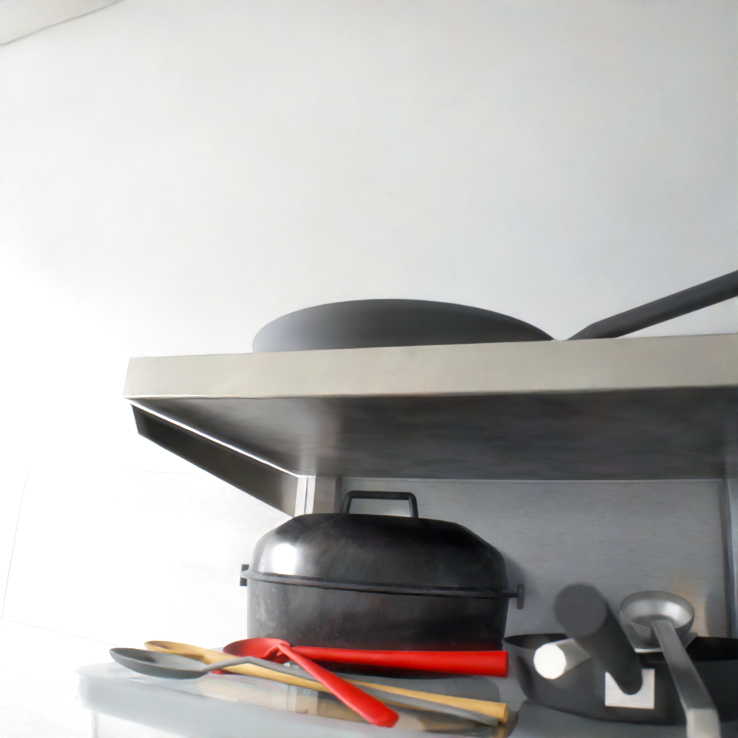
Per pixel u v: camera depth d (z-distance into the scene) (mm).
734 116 969
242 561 956
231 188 1247
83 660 975
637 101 1036
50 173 1464
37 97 1616
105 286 1261
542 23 1162
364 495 753
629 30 1095
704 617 735
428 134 1145
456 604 606
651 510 804
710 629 728
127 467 1088
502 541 851
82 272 1298
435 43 1224
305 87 1289
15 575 1076
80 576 1034
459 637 599
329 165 1190
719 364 416
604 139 1029
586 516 828
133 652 516
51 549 1072
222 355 545
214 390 535
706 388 419
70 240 1348
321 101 1259
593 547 811
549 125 1072
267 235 1174
